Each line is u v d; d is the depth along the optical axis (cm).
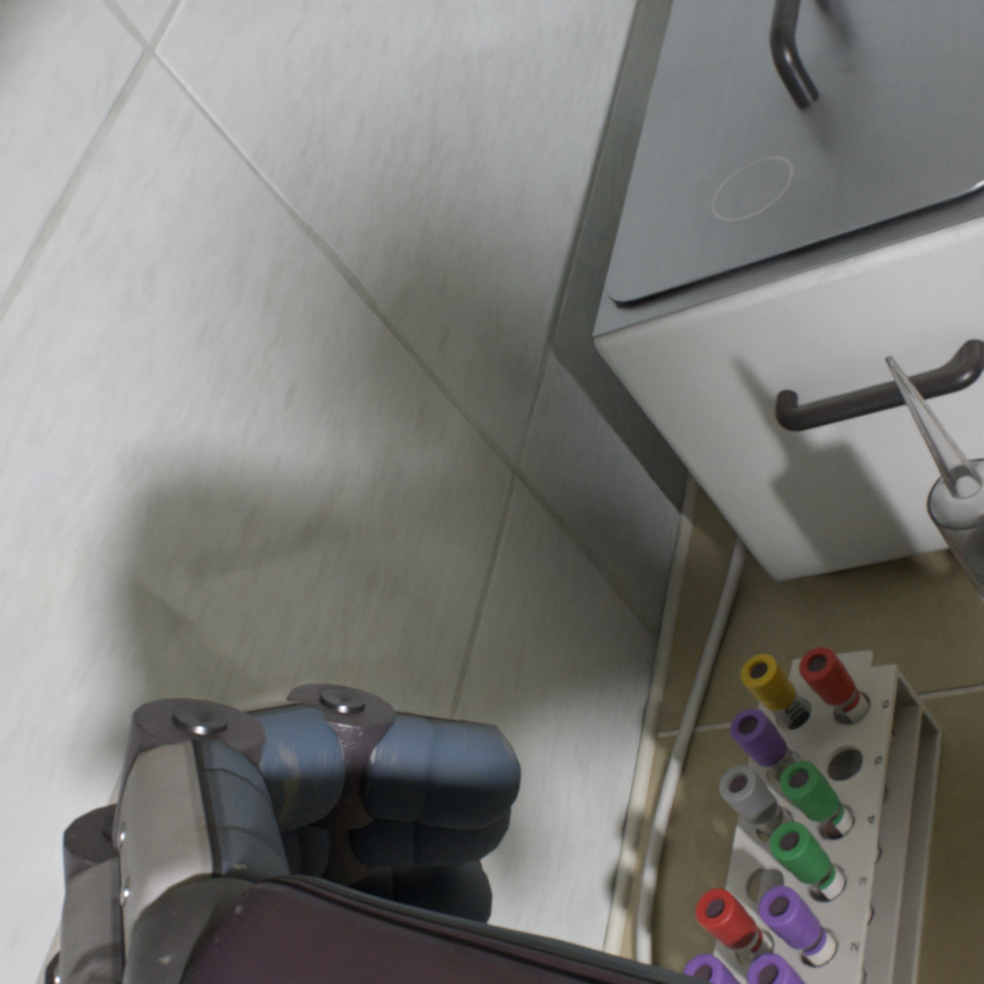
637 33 94.9
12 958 45.8
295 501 60.2
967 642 70.4
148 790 12.5
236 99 62.5
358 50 70.2
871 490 70.5
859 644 73.7
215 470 57.0
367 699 15.3
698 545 84.0
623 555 80.1
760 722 62.9
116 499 52.8
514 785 15.2
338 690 15.3
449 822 15.1
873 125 64.7
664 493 85.2
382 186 69.5
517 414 74.6
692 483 86.9
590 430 80.0
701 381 67.5
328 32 68.6
